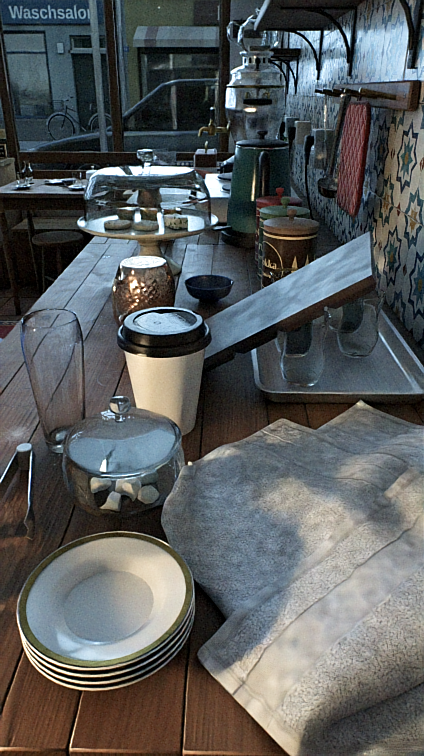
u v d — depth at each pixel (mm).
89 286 1037
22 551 440
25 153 3881
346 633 336
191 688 340
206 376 712
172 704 331
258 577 404
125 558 396
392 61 934
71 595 374
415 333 812
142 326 542
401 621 340
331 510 435
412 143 834
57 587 372
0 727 319
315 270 655
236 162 1260
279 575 402
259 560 422
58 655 321
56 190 3171
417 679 322
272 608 366
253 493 489
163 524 441
